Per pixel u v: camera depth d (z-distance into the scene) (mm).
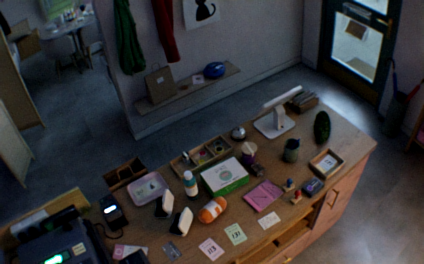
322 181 1326
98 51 4540
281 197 1297
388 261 1750
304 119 1634
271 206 1271
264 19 2985
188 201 1338
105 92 3667
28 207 2467
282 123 1563
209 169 1381
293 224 1486
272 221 1216
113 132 3107
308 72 3534
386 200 2141
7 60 2580
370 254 1836
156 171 1481
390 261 1745
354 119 2874
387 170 2357
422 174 2239
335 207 1702
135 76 2563
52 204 1193
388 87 2629
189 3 2355
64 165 2832
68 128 3247
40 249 981
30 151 2848
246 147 1407
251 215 1252
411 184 2193
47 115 3492
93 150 2945
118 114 3314
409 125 2546
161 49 2551
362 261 1812
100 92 3683
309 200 1264
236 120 3041
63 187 2625
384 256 1790
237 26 2854
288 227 1471
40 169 2821
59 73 3961
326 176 1308
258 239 1165
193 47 2725
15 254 1152
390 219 2005
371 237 1936
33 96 3894
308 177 1354
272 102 1403
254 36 3052
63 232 1040
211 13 2528
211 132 2956
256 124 1628
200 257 1134
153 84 2533
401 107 2344
